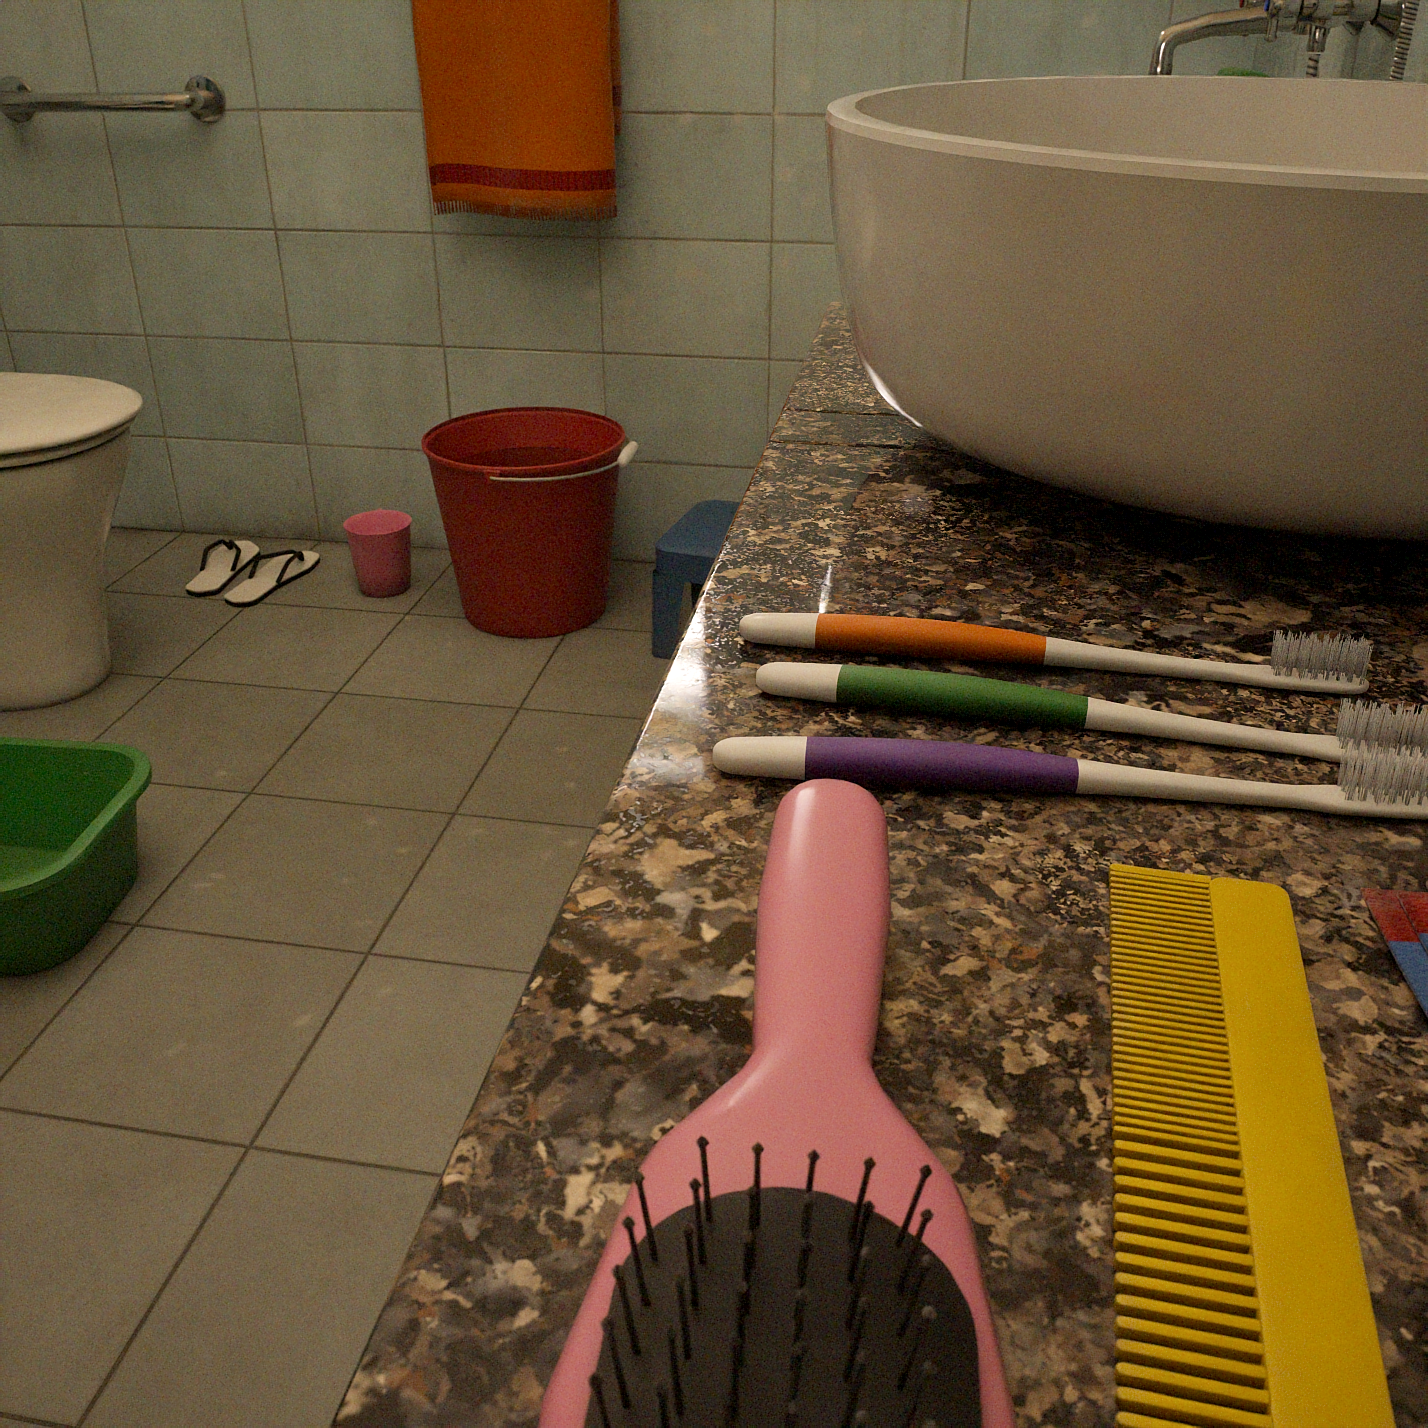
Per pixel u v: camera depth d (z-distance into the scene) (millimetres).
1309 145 696
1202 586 467
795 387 689
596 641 2292
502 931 1606
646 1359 185
